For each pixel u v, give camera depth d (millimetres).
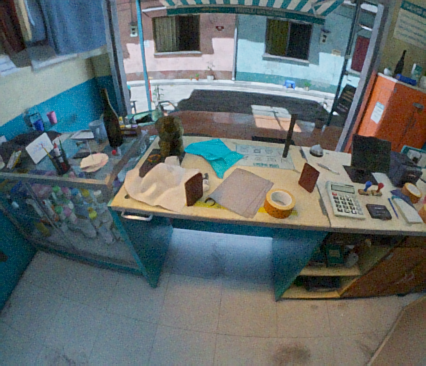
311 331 1145
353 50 4603
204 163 970
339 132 3534
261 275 1480
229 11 3474
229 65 5584
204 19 4693
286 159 1015
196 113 3865
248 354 1062
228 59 5459
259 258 1591
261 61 5374
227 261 1572
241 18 4578
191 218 746
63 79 1582
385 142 824
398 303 1201
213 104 4304
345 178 917
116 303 1272
